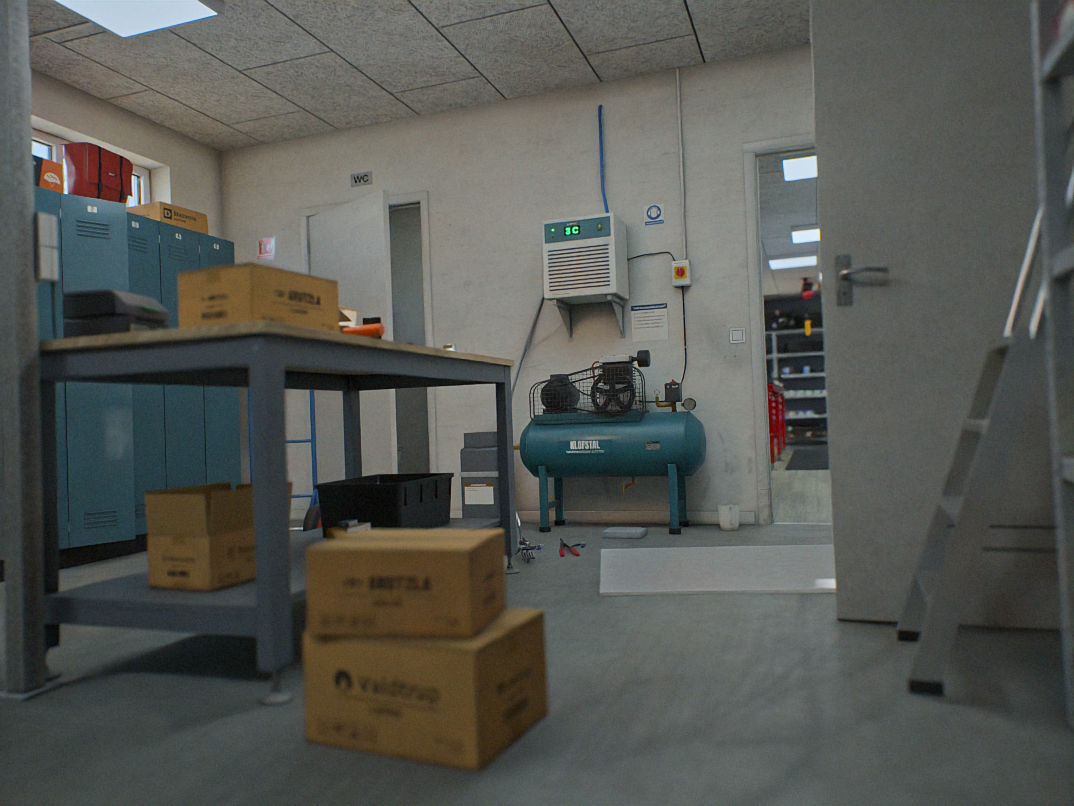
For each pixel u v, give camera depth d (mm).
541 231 4822
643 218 4612
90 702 1900
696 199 4511
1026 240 2202
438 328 5050
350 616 1554
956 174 2261
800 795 1309
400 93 4757
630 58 4407
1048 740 1493
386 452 4804
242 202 5568
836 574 2357
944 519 2087
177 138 5253
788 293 13619
